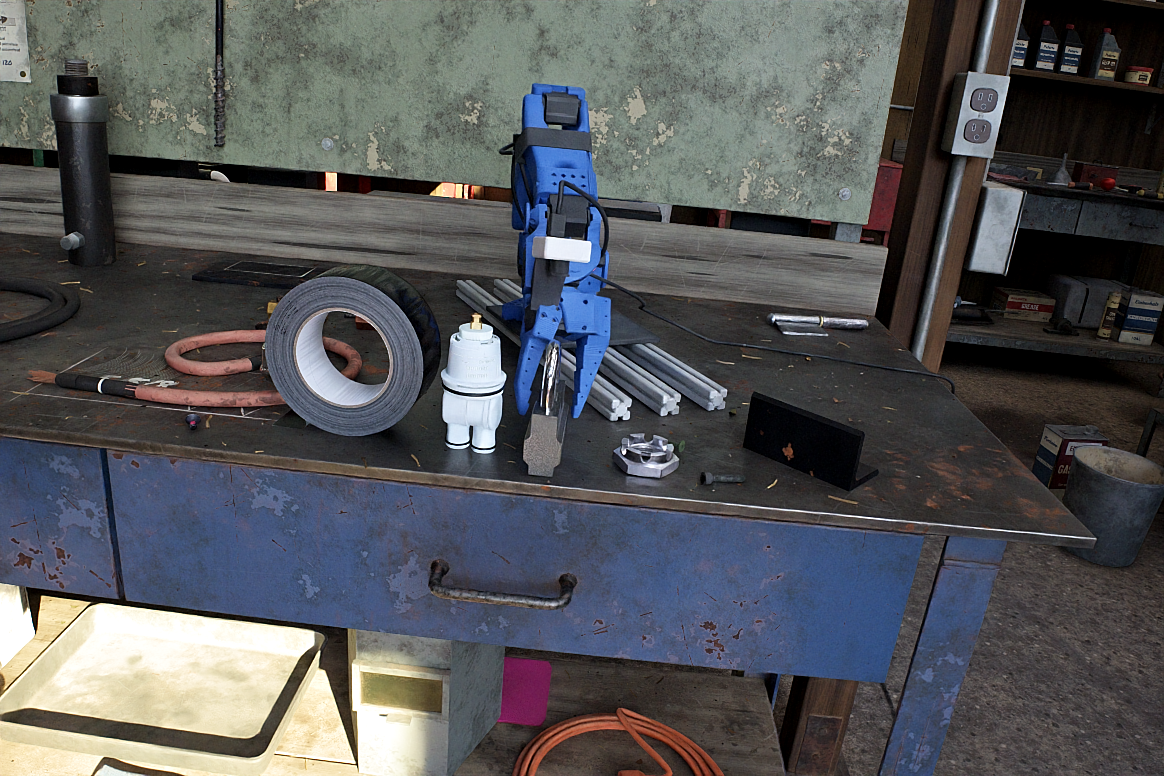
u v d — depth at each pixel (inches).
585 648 29.44
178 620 53.95
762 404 27.81
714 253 47.00
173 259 45.83
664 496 24.79
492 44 44.62
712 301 47.56
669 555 28.02
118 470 27.96
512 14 44.07
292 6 44.39
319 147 46.88
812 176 46.16
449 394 25.47
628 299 46.24
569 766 47.51
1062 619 81.18
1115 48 148.62
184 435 25.62
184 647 53.54
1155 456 124.70
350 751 46.97
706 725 51.59
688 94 45.02
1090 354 151.26
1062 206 142.71
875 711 66.72
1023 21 154.03
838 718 57.67
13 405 26.42
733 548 27.82
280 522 28.33
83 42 45.44
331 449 25.69
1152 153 160.72
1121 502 88.79
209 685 50.57
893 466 28.29
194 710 48.48
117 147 47.36
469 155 46.67
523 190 32.70
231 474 27.79
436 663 42.73
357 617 29.48
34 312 35.30
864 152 45.58
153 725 47.01
